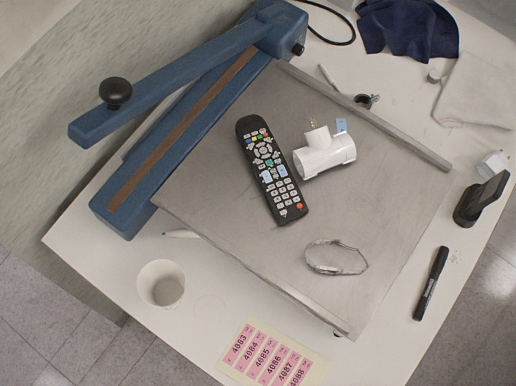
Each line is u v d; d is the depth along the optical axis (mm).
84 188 891
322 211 804
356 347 794
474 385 1584
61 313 1666
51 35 640
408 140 838
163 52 919
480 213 849
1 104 631
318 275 765
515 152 931
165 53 928
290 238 786
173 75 714
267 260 773
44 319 1656
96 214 818
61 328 1647
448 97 963
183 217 782
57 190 876
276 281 747
